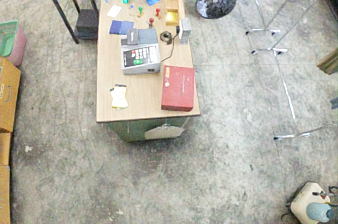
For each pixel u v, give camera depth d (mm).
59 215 1645
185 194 1838
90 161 1823
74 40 2104
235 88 2243
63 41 2167
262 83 2309
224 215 1819
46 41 2142
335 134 2235
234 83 2261
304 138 2163
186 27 1126
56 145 1825
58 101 1954
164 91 1038
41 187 1694
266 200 1905
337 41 2746
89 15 2019
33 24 2193
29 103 1909
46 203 1659
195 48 2341
